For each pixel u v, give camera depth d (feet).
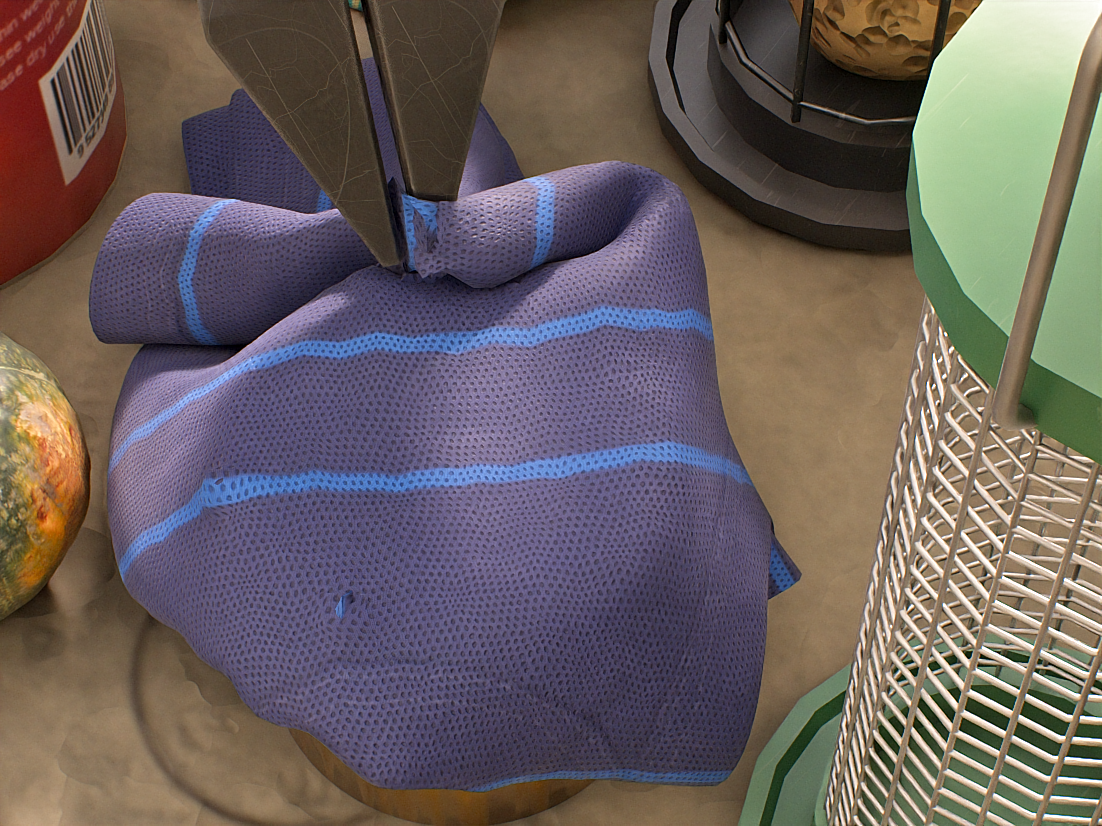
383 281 1.559
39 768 1.675
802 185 1.907
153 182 1.946
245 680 1.440
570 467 1.492
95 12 1.837
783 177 1.911
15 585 1.644
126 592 1.748
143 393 1.655
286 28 1.470
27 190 1.830
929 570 1.754
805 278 1.892
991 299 0.978
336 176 1.516
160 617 1.513
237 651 1.445
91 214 1.919
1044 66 1.016
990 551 1.484
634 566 1.464
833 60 1.884
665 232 1.586
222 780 1.669
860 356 1.853
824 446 1.810
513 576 1.452
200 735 1.688
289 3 1.463
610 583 1.457
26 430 1.639
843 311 1.875
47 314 1.878
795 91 1.844
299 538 1.466
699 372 1.566
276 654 1.436
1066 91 1.001
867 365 1.848
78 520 1.689
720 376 1.844
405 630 1.437
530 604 1.445
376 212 1.531
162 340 1.714
